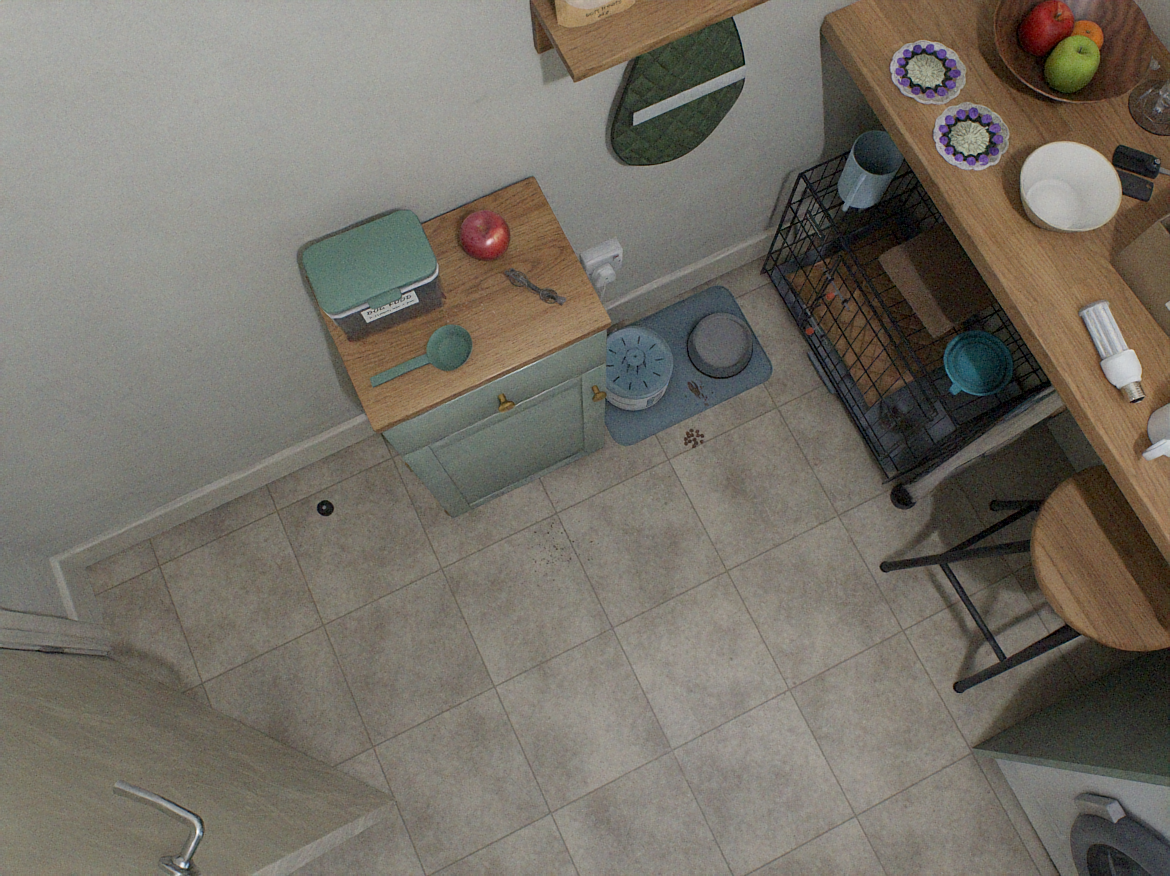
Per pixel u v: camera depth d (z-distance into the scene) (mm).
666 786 2085
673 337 2362
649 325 2371
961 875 2032
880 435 2282
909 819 2062
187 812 1116
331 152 1291
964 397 2305
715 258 2293
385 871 2044
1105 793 1644
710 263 2300
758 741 2109
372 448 2296
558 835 2060
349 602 2198
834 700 2130
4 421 1522
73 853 1017
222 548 2234
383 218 1375
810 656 2157
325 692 2145
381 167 1373
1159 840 1519
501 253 1469
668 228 2035
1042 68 1499
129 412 1684
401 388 1450
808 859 2043
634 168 1724
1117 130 1479
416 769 2099
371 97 1227
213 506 2248
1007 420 1622
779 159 1975
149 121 1089
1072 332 1390
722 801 2076
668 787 2085
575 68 1157
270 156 1241
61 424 1613
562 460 2156
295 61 1110
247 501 2263
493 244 1444
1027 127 1482
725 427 2302
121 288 1349
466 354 1450
